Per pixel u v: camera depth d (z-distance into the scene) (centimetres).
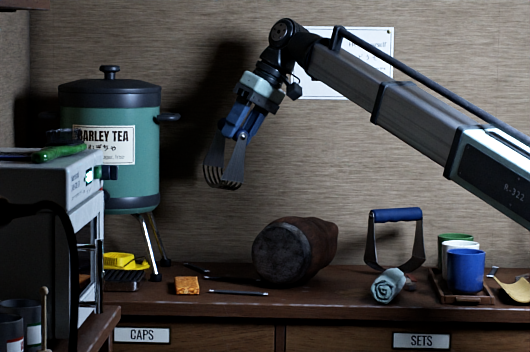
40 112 294.0
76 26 291.9
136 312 251.7
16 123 281.3
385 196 293.0
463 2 288.2
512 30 288.4
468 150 233.0
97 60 292.4
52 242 193.8
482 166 230.7
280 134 292.5
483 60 289.2
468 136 233.0
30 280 194.0
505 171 226.8
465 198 292.3
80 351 194.2
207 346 253.1
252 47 290.9
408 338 251.4
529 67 289.0
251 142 292.9
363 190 293.0
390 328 251.4
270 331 252.3
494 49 288.9
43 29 292.2
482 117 235.5
